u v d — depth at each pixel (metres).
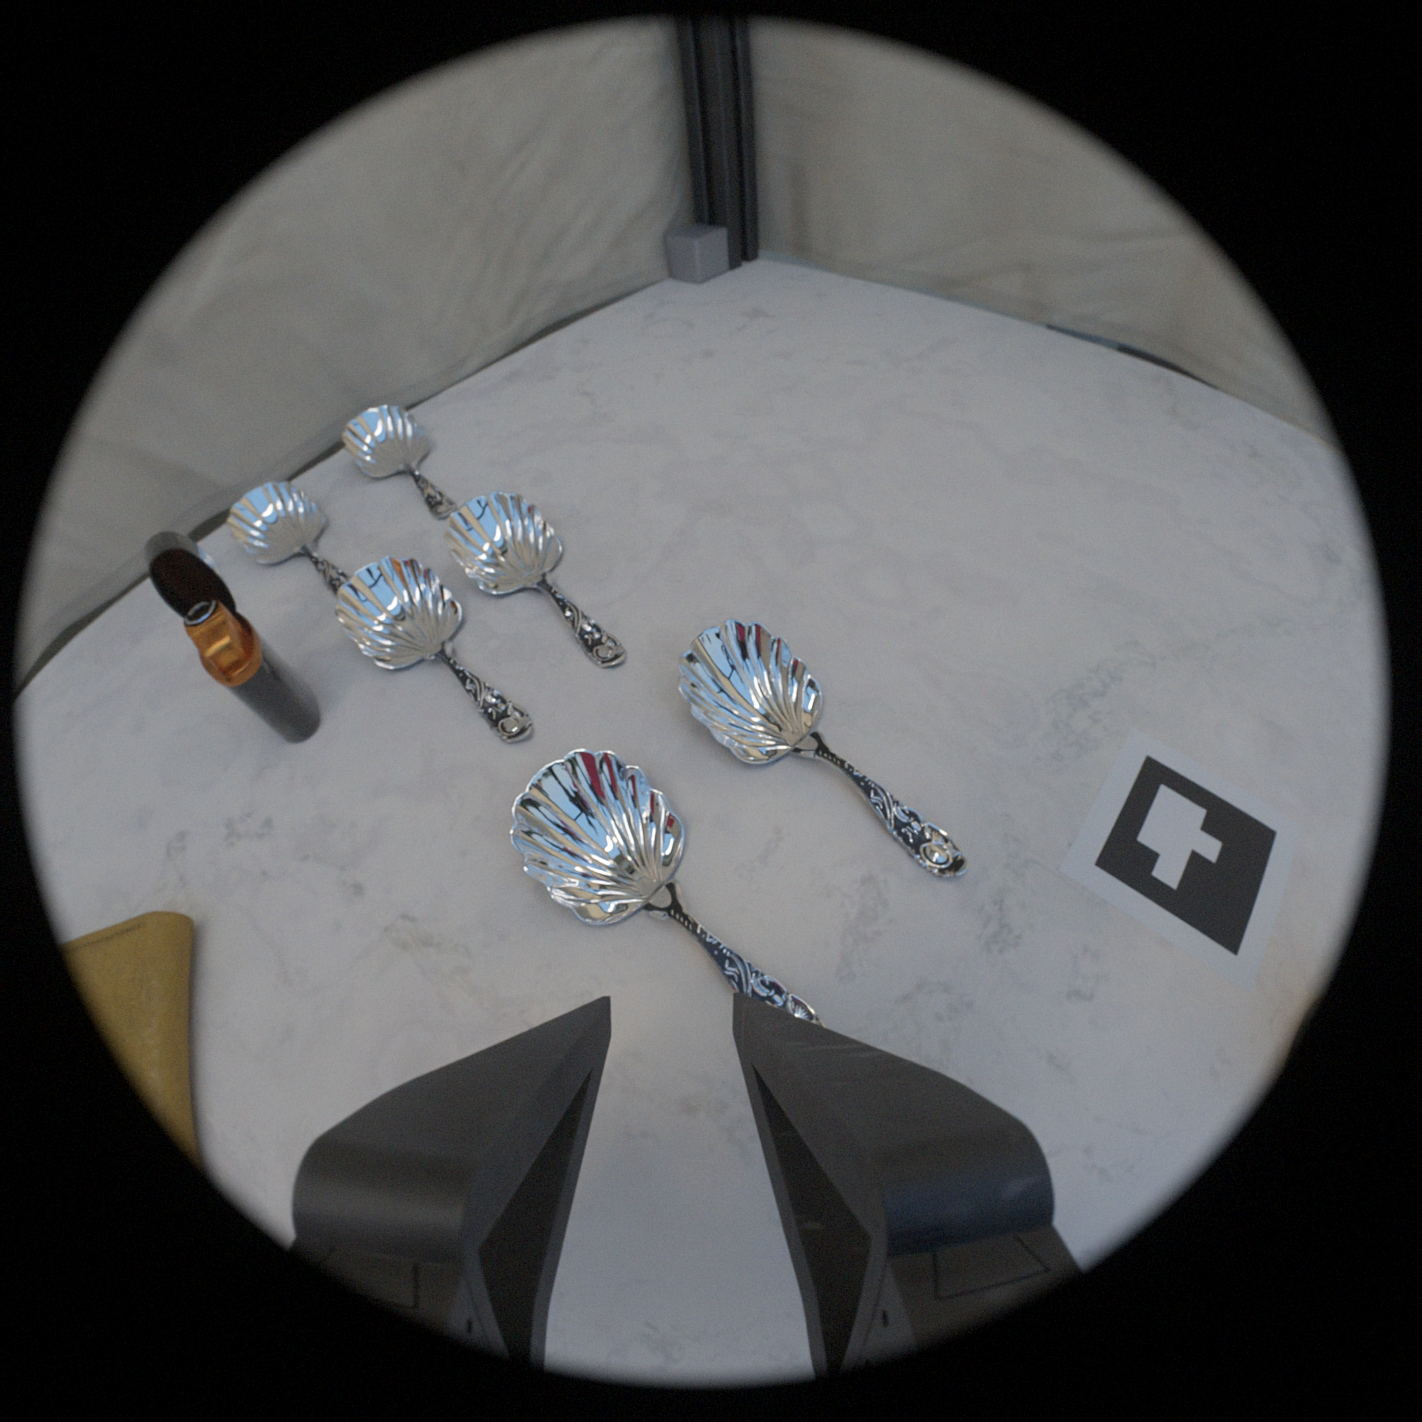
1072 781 0.196
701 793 0.206
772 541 0.279
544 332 0.550
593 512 0.303
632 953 0.178
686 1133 0.149
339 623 0.274
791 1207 0.084
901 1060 0.084
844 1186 0.064
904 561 0.263
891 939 0.173
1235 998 0.150
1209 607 0.234
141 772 0.233
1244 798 0.185
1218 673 0.215
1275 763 0.191
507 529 0.287
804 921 0.179
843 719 0.219
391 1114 0.065
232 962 0.183
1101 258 0.344
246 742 0.237
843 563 0.266
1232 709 0.205
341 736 0.235
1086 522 0.270
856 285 0.453
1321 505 0.268
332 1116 0.155
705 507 0.298
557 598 0.256
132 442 0.288
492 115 0.329
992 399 0.337
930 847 0.186
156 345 0.264
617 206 0.429
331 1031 0.169
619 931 0.182
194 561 0.219
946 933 0.173
